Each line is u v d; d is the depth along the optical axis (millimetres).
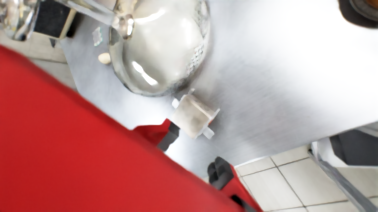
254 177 970
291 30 129
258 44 145
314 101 124
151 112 237
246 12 148
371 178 681
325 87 120
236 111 161
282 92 136
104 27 296
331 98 118
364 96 108
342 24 112
